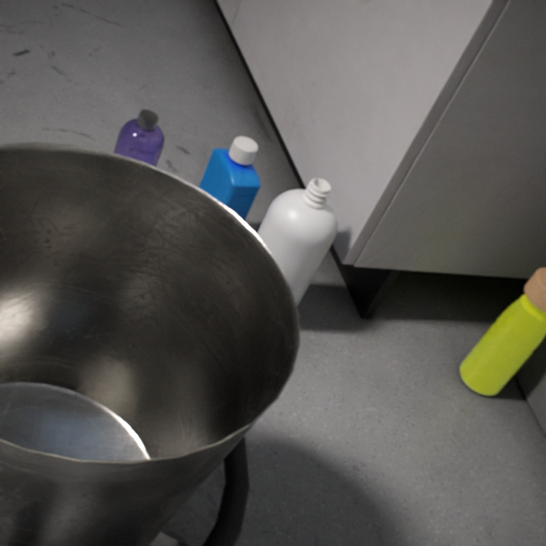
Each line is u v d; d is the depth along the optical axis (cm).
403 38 96.7
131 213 68.1
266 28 131.6
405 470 98.6
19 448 43.5
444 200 102.8
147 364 74.7
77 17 150.1
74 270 71.2
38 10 146.9
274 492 89.5
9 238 66.8
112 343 75.4
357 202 103.9
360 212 103.2
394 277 111.4
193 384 71.0
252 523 85.7
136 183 66.6
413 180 98.6
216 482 87.8
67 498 47.9
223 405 66.1
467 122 94.1
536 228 112.1
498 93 92.1
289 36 124.0
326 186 98.6
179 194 66.4
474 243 110.8
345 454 97.0
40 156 63.4
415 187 99.6
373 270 114.2
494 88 91.4
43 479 46.1
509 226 110.2
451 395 111.3
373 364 110.2
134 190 67.0
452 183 100.9
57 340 75.6
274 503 88.5
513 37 86.9
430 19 92.2
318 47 115.5
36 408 76.6
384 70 100.0
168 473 48.5
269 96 129.2
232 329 66.6
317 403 101.4
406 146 95.0
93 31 148.4
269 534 85.5
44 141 120.0
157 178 66.1
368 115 102.7
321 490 92.0
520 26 86.1
